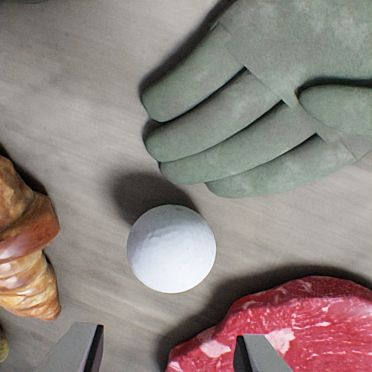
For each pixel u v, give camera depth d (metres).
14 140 0.246
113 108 0.221
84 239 0.270
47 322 0.324
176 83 0.196
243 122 0.197
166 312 0.286
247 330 0.252
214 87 0.194
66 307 0.309
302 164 0.202
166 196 0.240
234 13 0.177
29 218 0.230
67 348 0.118
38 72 0.220
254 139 0.200
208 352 0.271
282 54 0.179
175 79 0.196
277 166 0.206
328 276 0.235
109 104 0.220
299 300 0.232
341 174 0.210
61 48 0.211
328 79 0.178
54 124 0.234
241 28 0.178
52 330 0.328
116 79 0.213
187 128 0.206
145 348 0.311
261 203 0.228
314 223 0.227
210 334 0.272
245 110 0.194
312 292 0.232
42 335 0.335
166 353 0.308
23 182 0.245
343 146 0.193
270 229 0.235
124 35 0.201
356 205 0.216
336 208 0.219
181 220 0.214
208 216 0.240
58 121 0.232
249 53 0.181
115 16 0.197
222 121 0.198
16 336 0.346
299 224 0.229
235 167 0.210
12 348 0.358
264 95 0.189
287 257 0.241
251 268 0.251
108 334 0.313
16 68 0.222
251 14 0.175
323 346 0.245
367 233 0.222
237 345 0.138
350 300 0.225
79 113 0.227
